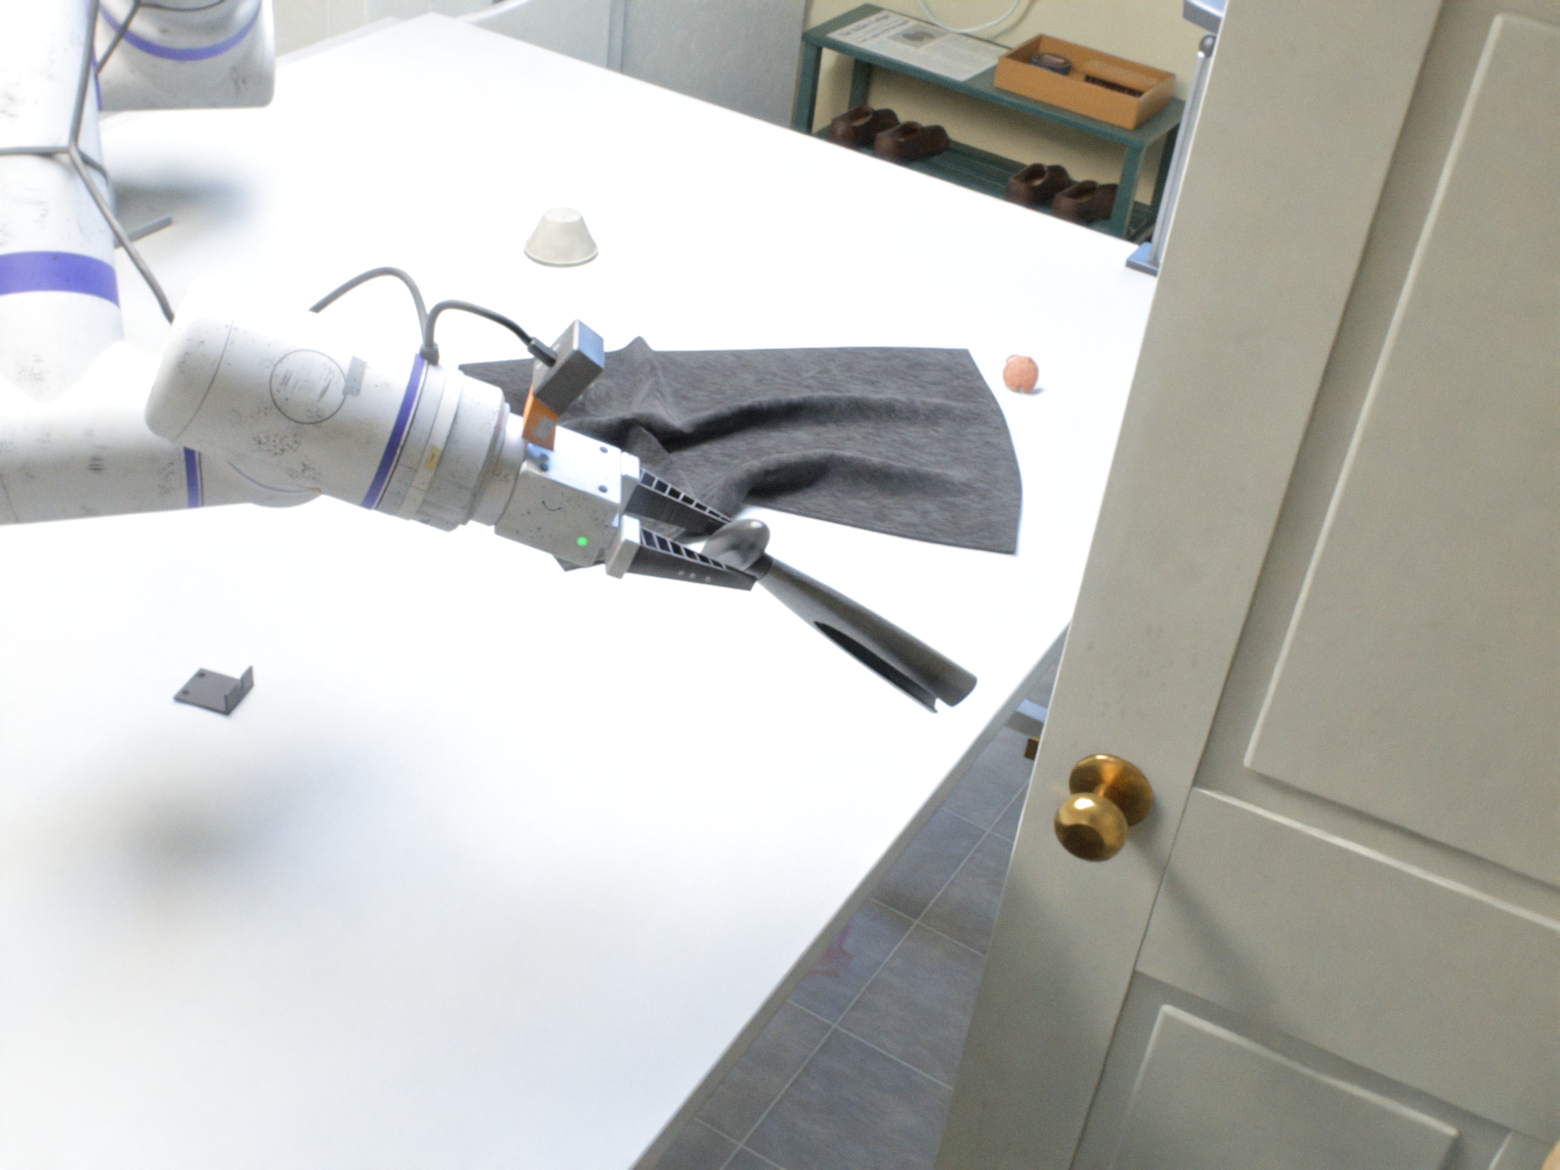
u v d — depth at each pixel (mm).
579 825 1319
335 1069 1124
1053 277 2139
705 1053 1166
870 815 1362
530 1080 1134
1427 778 1254
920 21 3923
